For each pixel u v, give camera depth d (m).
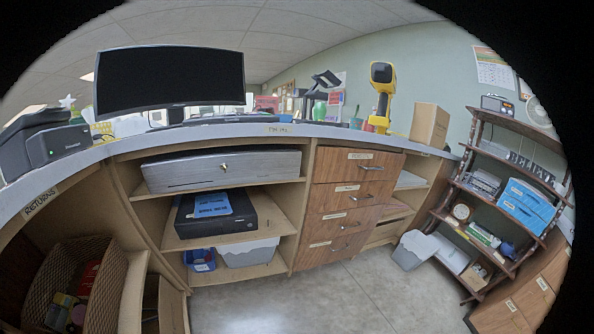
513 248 0.349
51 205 0.281
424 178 0.830
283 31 0.853
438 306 0.627
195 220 0.596
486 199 0.469
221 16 0.474
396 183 0.696
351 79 1.279
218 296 0.821
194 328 0.628
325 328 0.649
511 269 0.294
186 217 0.611
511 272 0.289
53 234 0.332
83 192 0.315
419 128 0.570
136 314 0.295
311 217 0.626
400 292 0.788
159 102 0.399
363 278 0.921
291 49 1.379
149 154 0.355
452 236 0.885
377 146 0.524
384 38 0.541
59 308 0.187
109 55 0.156
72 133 0.153
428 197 0.875
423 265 0.955
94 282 0.239
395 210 0.890
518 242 0.346
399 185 0.724
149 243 0.521
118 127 0.548
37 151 0.094
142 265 0.448
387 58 0.728
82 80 0.849
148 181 0.378
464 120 0.542
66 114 0.139
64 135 0.135
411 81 0.723
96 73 0.181
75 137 0.164
